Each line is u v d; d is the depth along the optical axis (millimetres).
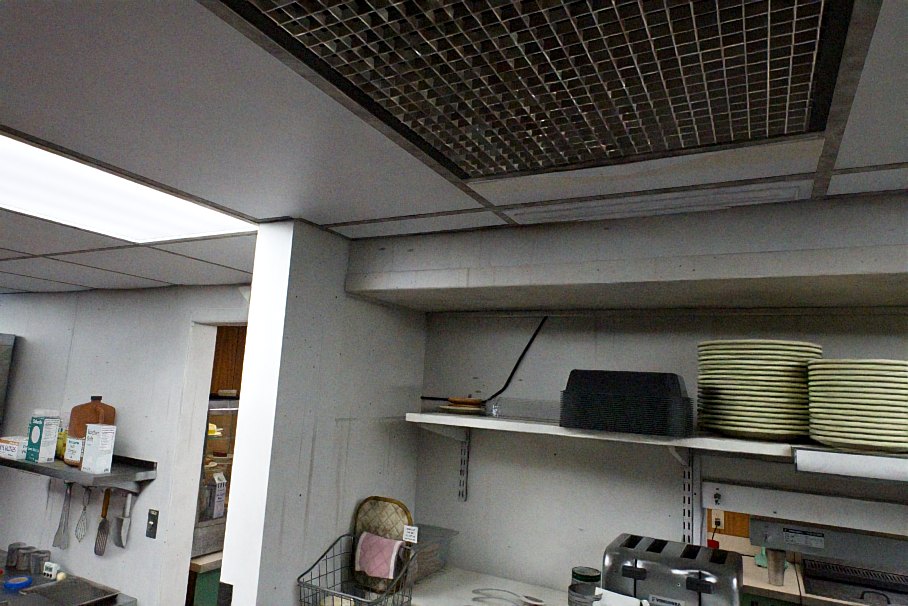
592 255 1270
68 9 631
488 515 1755
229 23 644
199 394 2548
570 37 654
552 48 662
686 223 1187
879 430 1039
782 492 1363
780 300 1363
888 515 1264
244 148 986
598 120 845
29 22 658
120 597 2402
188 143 978
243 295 2288
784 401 1197
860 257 1029
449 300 1666
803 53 644
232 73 747
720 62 685
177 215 1468
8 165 1167
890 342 1353
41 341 3082
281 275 1403
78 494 2730
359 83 765
